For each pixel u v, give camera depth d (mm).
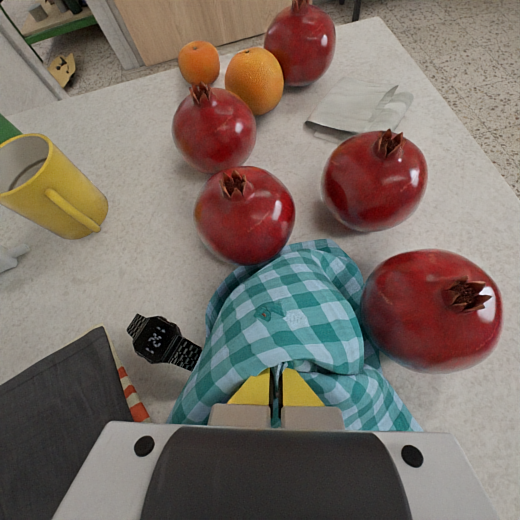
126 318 279
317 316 159
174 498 59
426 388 221
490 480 192
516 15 1524
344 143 237
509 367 219
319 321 157
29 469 225
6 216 360
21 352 278
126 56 1697
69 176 275
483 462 196
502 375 217
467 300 155
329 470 63
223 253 231
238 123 274
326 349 144
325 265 244
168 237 312
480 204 280
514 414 206
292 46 319
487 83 1323
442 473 76
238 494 59
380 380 189
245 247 224
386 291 185
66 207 253
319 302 166
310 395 118
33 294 305
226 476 62
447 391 218
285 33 317
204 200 226
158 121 396
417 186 217
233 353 147
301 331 151
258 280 196
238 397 117
